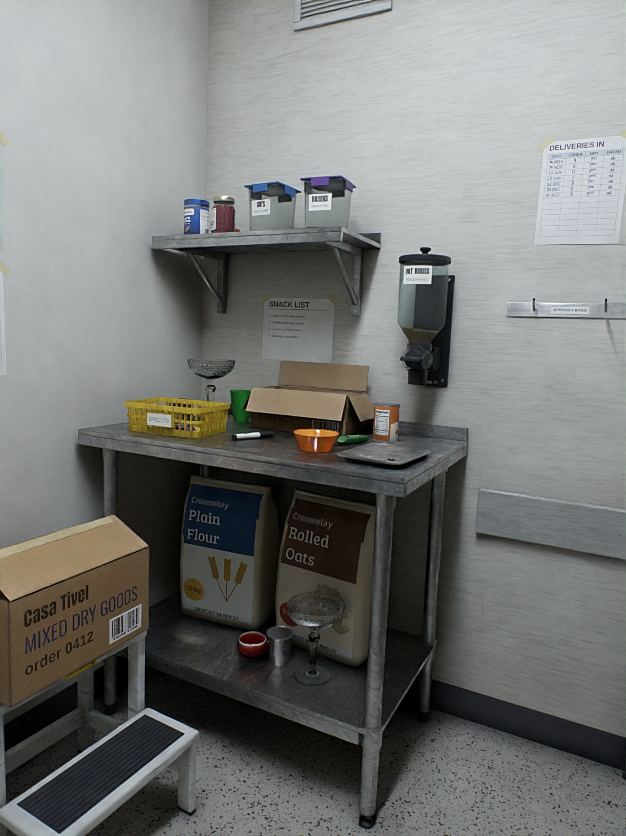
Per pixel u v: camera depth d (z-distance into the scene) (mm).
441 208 1787
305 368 1979
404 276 1667
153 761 1342
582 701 1724
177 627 1875
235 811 1483
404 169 1828
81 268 1710
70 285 1682
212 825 1437
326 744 1743
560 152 1625
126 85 1797
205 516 1893
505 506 1755
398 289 1870
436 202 1792
